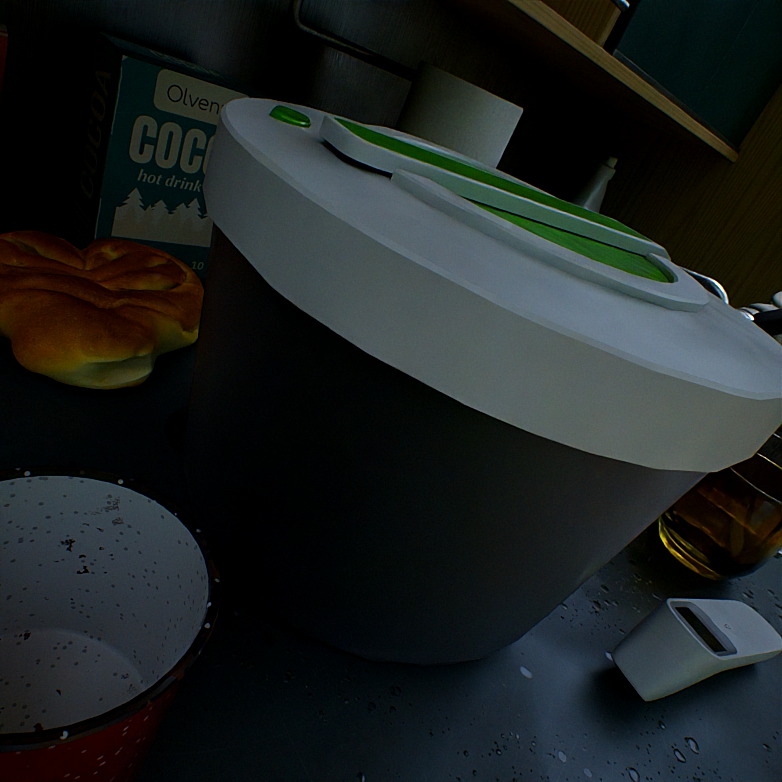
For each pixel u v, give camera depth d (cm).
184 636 18.8
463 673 28.2
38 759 13.1
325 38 48.7
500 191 22.4
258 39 52.5
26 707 19.8
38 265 35.7
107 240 40.0
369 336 16.1
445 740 25.0
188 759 20.7
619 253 26.0
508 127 51.0
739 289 87.6
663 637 30.2
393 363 16.2
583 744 27.5
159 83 40.6
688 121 68.8
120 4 44.4
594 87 72.0
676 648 29.7
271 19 52.2
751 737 32.1
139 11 45.4
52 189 49.1
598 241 26.6
